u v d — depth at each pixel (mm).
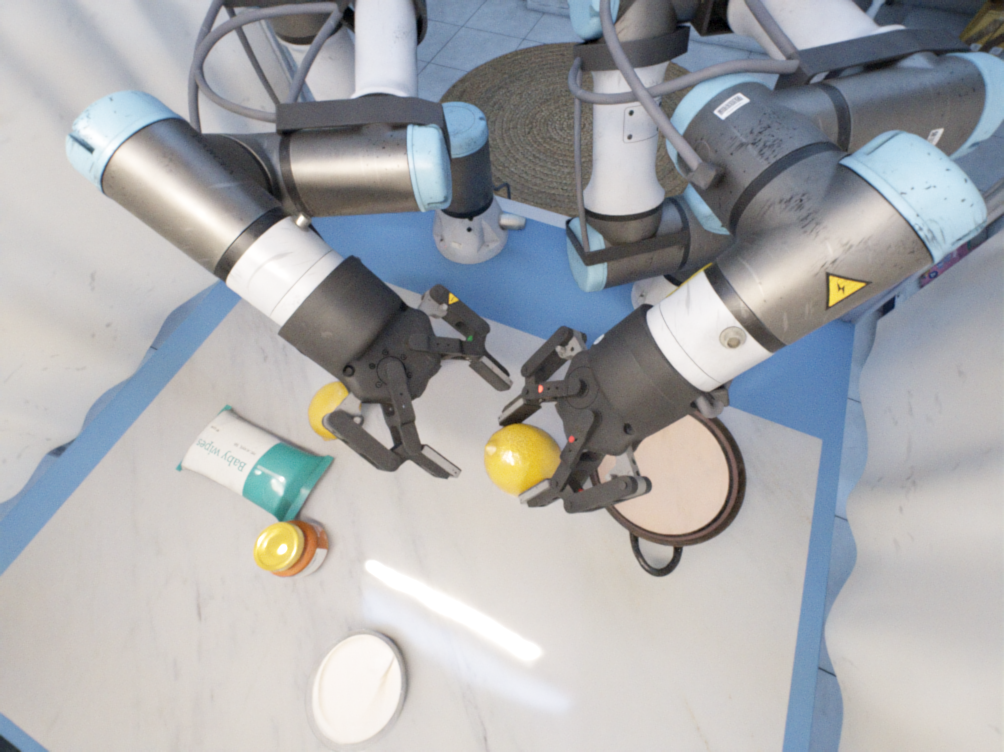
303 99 710
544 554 500
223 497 544
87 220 532
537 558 498
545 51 2364
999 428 379
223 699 449
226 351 643
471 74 2294
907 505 424
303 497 525
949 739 319
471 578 491
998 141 1914
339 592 490
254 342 648
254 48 638
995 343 401
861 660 402
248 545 517
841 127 233
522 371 355
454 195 600
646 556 495
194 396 611
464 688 445
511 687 444
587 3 334
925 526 403
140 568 510
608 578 486
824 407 569
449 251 687
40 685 461
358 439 282
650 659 450
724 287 222
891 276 192
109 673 463
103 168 224
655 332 247
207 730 438
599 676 445
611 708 433
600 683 443
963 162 1863
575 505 291
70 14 456
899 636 369
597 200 446
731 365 233
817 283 198
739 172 228
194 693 452
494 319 652
